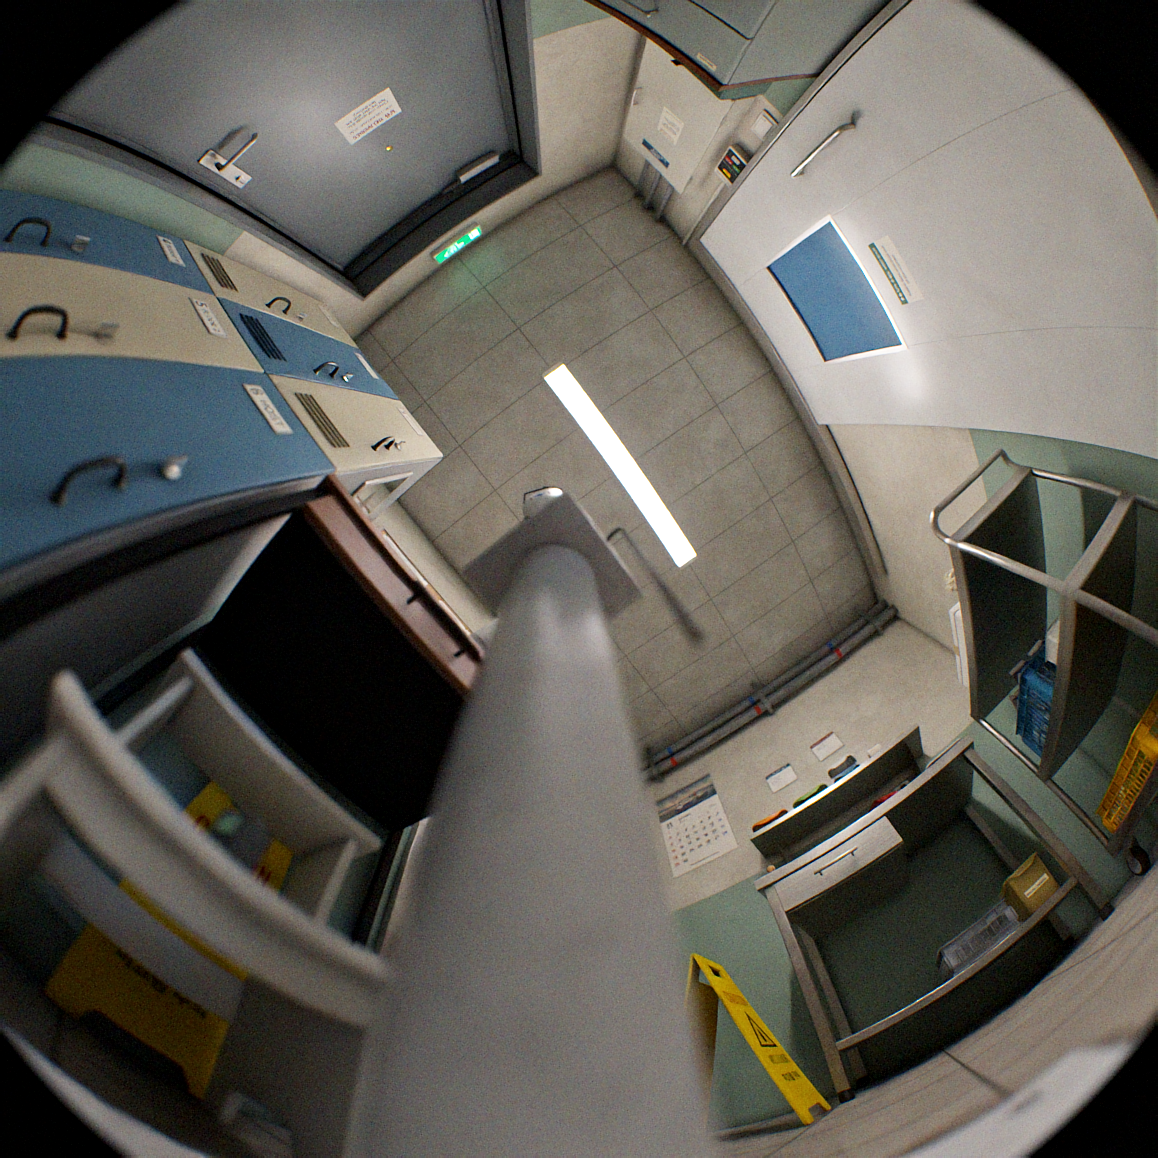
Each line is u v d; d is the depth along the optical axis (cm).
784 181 80.3
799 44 24.0
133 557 26.3
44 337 16.0
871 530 199.4
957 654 106.5
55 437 19.3
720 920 152.1
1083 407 43.0
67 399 20.9
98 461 22.2
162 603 49.9
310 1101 12.8
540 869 14.4
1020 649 87.3
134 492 29.5
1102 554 39.1
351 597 62.6
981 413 80.3
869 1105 23.8
